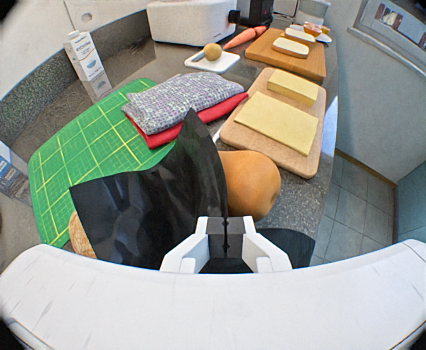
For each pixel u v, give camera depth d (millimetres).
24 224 160
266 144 220
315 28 483
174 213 179
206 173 139
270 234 119
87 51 293
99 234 102
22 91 224
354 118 1033
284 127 229
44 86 273
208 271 115
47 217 168
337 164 1311
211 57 323
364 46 644
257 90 280
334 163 1316
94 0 259
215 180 126
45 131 255
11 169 208
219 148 228
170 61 358
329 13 623
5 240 141
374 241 962
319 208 186
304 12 573
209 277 50
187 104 227
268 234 118
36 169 206
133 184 141
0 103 182
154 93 248
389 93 733
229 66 330
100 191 115
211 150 134
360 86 841
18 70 199
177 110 222
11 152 230
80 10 247
